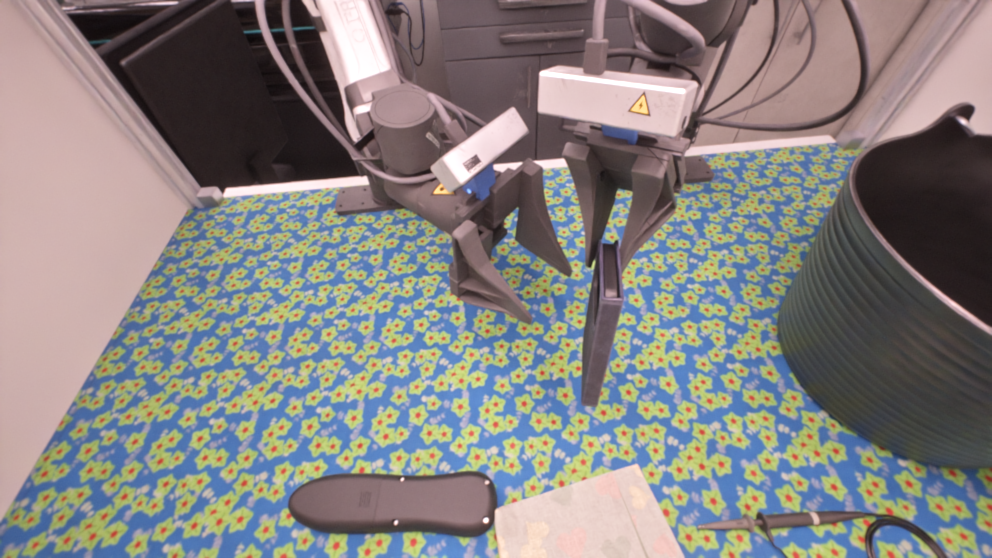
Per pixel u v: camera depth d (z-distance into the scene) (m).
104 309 0.569
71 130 0.548
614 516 0.409
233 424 0.489
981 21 0.608
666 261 0.627
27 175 0.489
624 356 0.527
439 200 0.386
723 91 1.658
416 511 0.397
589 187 0.316
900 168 0.464
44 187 0.507
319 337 0.563
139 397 0.516
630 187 0.356
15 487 0.447
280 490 0.440
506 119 0.330
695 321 0.557
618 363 0.521
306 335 0.566
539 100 0.257
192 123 0.960
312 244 0.680
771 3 1.415
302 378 0.524
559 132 1.877
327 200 0.753
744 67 1.586
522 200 0.403
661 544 0.395
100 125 0.591
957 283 0.515
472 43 1.551
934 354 0.322
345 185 0.784
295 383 0.520
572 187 0.750
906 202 0.492
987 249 0.482
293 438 0.475
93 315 0.553
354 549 0.403
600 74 0.237
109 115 0.604
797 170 0.757
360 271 0.638
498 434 0.470
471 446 0.462
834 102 1.734
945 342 0.310
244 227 0.714
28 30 0.506
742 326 0.549
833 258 0.399
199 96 0.972
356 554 0.401
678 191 0.336
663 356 0.525
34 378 0.475
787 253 0.628
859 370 0.395
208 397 0.512
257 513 0.427
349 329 0.569
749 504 0.415
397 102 0.354
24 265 0.476
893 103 0.718
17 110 0.485
